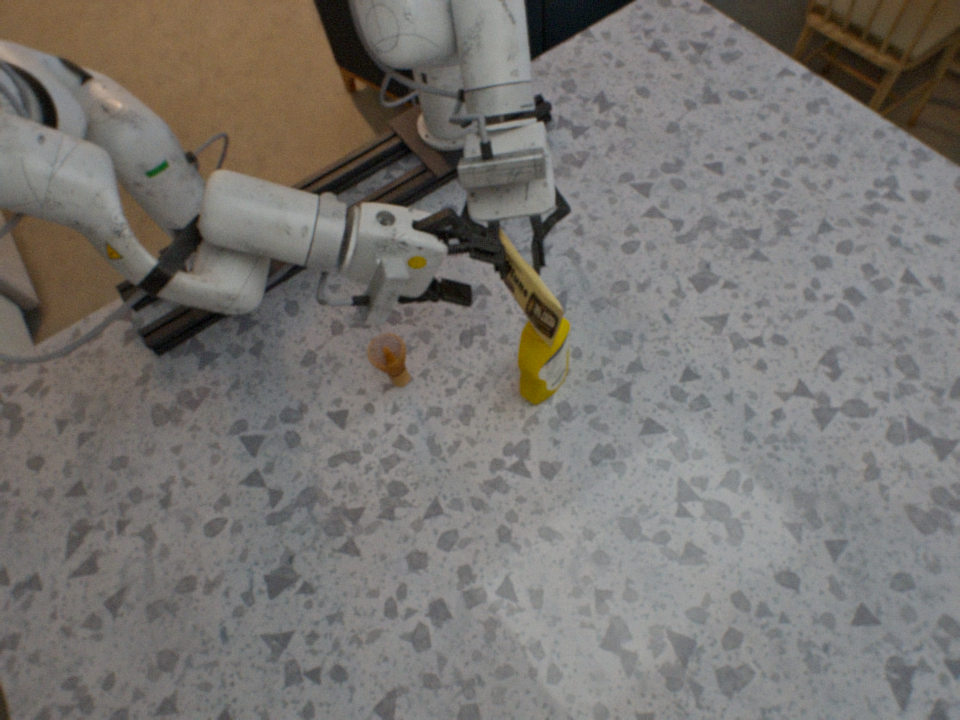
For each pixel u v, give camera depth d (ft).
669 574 2.644
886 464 2.768
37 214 1.851
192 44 8.959
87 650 2.722
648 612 2.586
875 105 6.094
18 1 9.829
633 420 2.965
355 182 3.773
